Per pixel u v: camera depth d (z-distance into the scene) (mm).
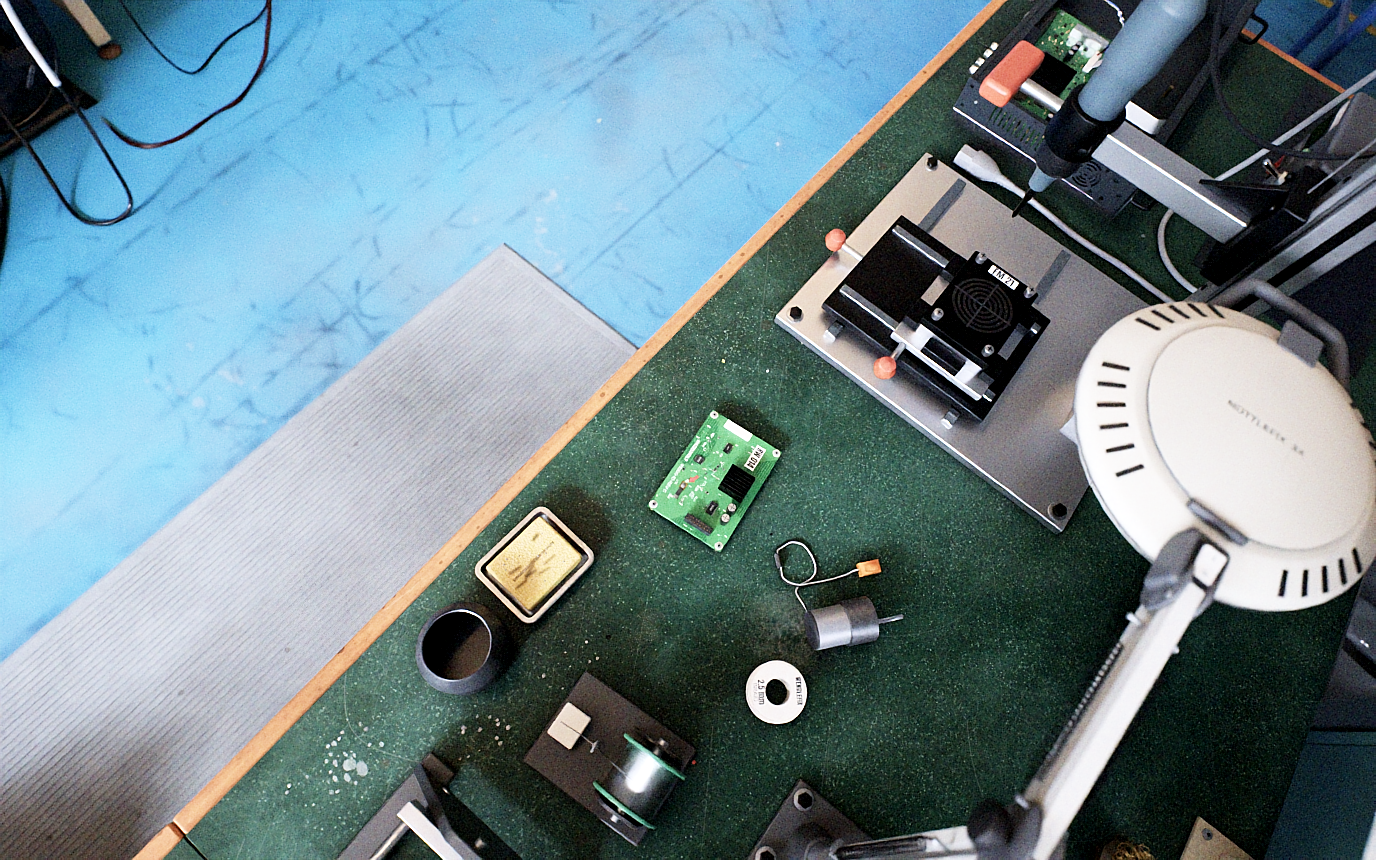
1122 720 305
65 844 1081
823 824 531
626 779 473
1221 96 462
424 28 1821
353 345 1464
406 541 1325
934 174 787
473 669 540
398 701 529
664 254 1650
